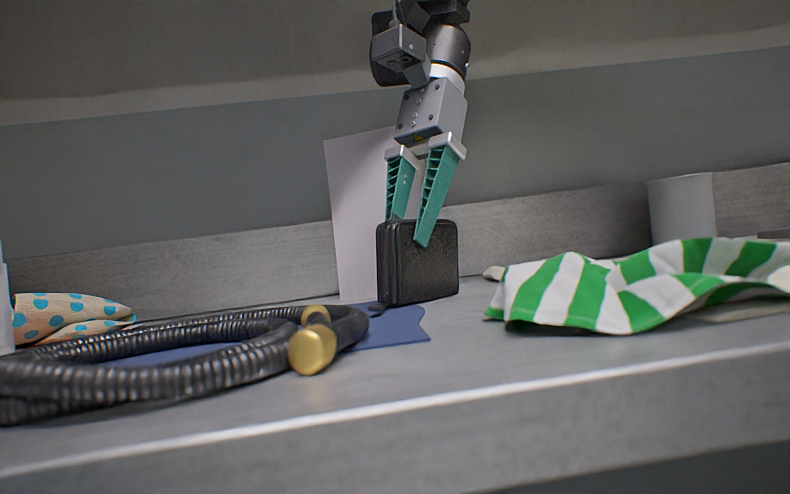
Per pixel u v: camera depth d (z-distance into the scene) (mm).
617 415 257
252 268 828
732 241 351
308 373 321
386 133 709
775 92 942
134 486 235
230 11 851
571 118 906
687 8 927
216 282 822
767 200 913
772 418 265
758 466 936
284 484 242
